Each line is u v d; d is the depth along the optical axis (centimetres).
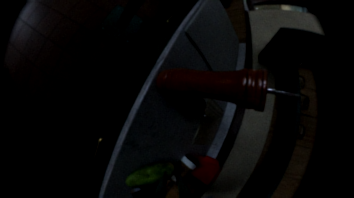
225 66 43.1
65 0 33.0
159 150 26.1
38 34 26.9
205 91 13.6
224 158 41.6
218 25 35.9
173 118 27.3
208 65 34.0
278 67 35.1
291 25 23.3
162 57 23.0
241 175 31.6
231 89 10.2
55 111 58.5
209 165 34.2
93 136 63.8
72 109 71.4
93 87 83.4
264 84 6.8
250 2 75.1
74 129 73.4
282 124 22.6
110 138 29.0
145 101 21.4
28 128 30.6
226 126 47.4
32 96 36.9
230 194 29.0
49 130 52.7
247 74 8.6
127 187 21.0
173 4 119.6
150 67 31.4
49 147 50.1
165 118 25.5
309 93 15.1
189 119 31.8
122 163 19.6
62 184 50.6
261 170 25.0
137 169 21.2
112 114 40.6
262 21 49.6
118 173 19.1
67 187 55.0
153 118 23.3
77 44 63.8
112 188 18.0
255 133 37.1
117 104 40.8
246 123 43.0
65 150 64.6
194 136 35.4
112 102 51.8
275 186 8.2
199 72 14.8
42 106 47.1
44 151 43.8
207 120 38.9
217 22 35.3
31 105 36.1
